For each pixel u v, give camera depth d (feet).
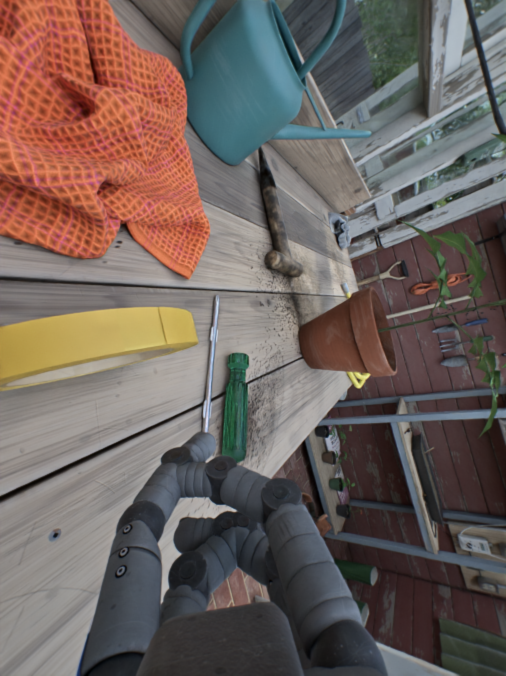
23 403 0.524
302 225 2.230
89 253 0.647
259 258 1.459
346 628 0.237
